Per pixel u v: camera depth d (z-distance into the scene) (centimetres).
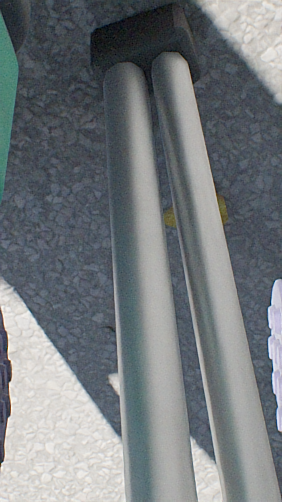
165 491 33.6
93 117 62.4
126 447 36.0
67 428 74.7
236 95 62.0
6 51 42.8
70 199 65.2
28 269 67.7
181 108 52.2
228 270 44.5
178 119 51.6
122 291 41.9
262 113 62.6
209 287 43.2
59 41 59.9
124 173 47.9
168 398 36.9
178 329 70.5
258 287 69.0
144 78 55.9
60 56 60.4
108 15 59.2
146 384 37.3
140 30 56.9
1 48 42.0
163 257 43.6
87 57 60.5
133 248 43.5
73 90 61.5
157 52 55.9
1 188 37.0
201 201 47.1
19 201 65.2
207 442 75.8
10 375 13.6
